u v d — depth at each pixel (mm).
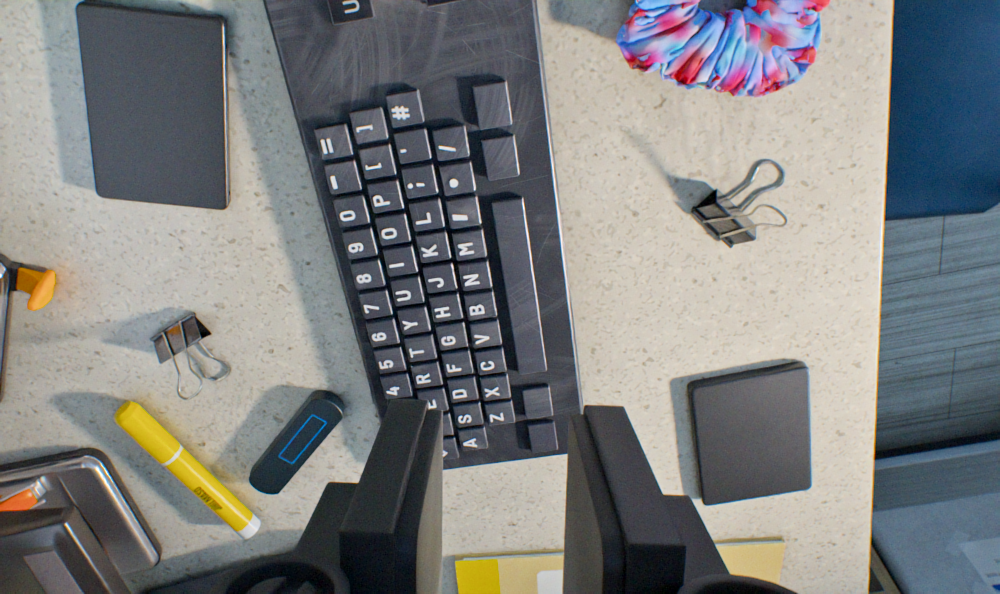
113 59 387
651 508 79
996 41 631
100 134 406
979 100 654
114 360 485
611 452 92
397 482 84
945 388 1393
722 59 369
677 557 72
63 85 401
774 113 403
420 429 100
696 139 410
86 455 513
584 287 455
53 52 393
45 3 382
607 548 75
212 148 409
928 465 1306
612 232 437
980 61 639
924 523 1218
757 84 374
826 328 466
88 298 463
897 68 642
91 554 473
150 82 393
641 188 424
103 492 519
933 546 1181
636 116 405
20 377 492
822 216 430
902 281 1289
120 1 381
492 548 560
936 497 1251
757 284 452
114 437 515
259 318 468
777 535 549
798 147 412
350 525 75
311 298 461
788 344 472
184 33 381
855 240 437
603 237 439
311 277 454
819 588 575
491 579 567
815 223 433
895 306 1312
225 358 483
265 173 423
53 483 520
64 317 470
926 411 1418
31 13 384
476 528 550
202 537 559
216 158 412
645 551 72
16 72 399
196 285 458
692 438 508
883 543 1208
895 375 1381
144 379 492
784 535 549
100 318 470
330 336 474
